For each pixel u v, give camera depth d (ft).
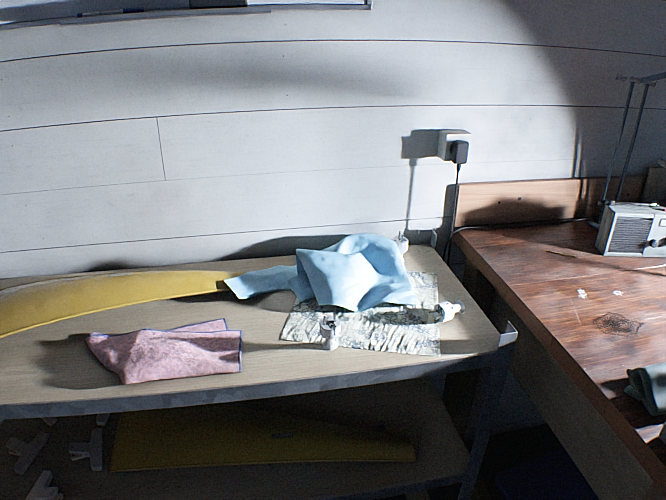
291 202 3.722
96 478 3.248
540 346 3.308
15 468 3.195
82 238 3.536
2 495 3.033
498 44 3.422
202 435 3.435
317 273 3.238
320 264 3.264
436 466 3.411
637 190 4.214
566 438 3.023
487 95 3.597
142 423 3.591
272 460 3.321
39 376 2.556
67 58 2.938
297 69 3.265
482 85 3.553
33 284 3.126
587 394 2.416
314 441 3.423
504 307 3.795
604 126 3.908
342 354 2.791
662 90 3.842
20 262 3.524
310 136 3.507
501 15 3.324
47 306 2.885
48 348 2.778
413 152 3.712
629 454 2.421
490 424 3.118
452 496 4.886
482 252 3.627
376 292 3.312
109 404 2.465
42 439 3.469
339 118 3.482
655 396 2.116
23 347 2.774
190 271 3.327
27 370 2.594
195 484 3.258
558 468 4.995
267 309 3.189
